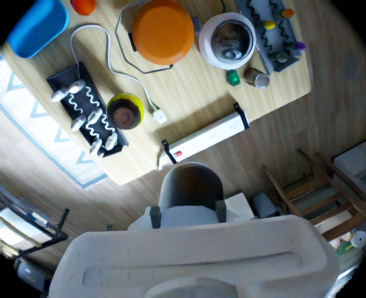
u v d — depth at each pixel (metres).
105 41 0.424
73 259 0.123
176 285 0.089
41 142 1.322
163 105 0.531
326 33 1.112
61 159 1.425
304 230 0.128
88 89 0.477
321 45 1.158
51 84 0.447
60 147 1.366
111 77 0.473
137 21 0.275
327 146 1.681
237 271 0.109
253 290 0.086
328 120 1.515
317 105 1.421
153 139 0.589
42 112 1.201
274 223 0.142
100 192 1.669
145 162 0.635
